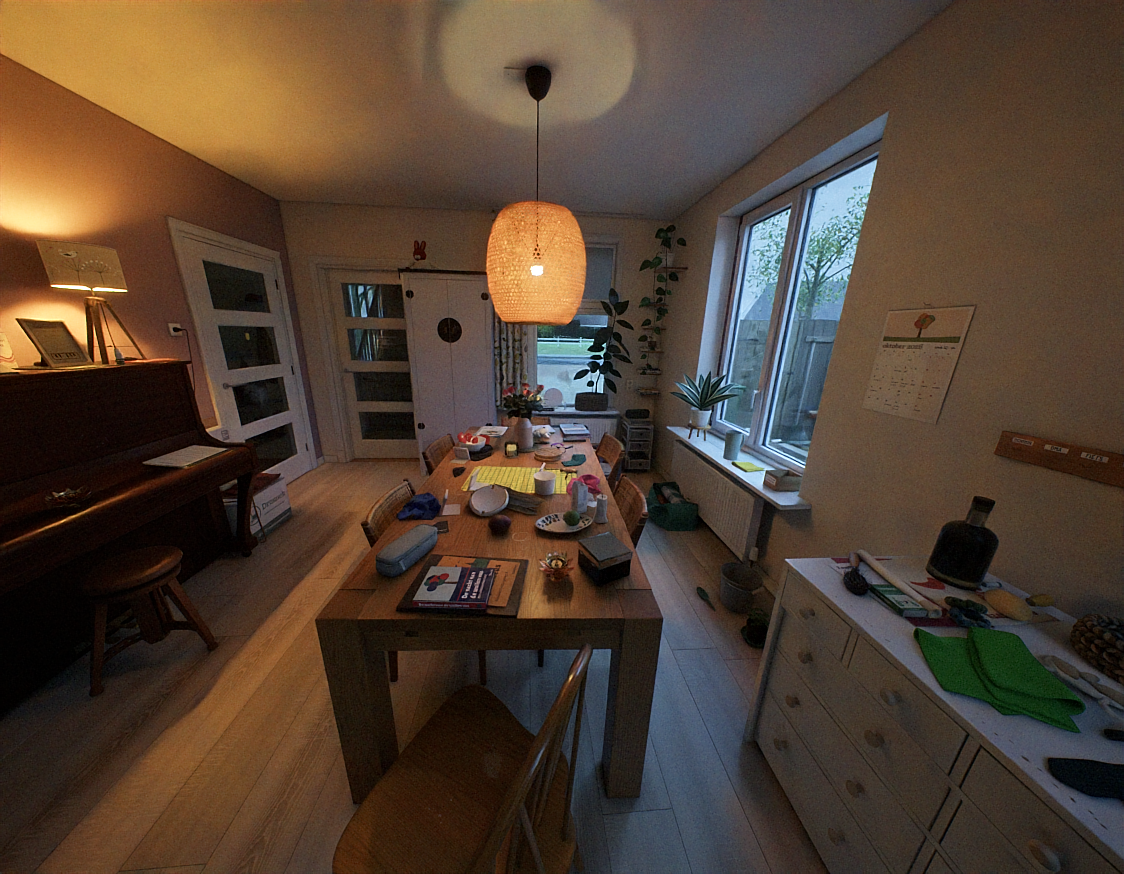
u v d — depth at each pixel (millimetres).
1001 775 628
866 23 1342
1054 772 591
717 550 2589
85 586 1401
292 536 2638
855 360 1622
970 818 688
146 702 1457
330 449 4077
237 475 2099
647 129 2065
